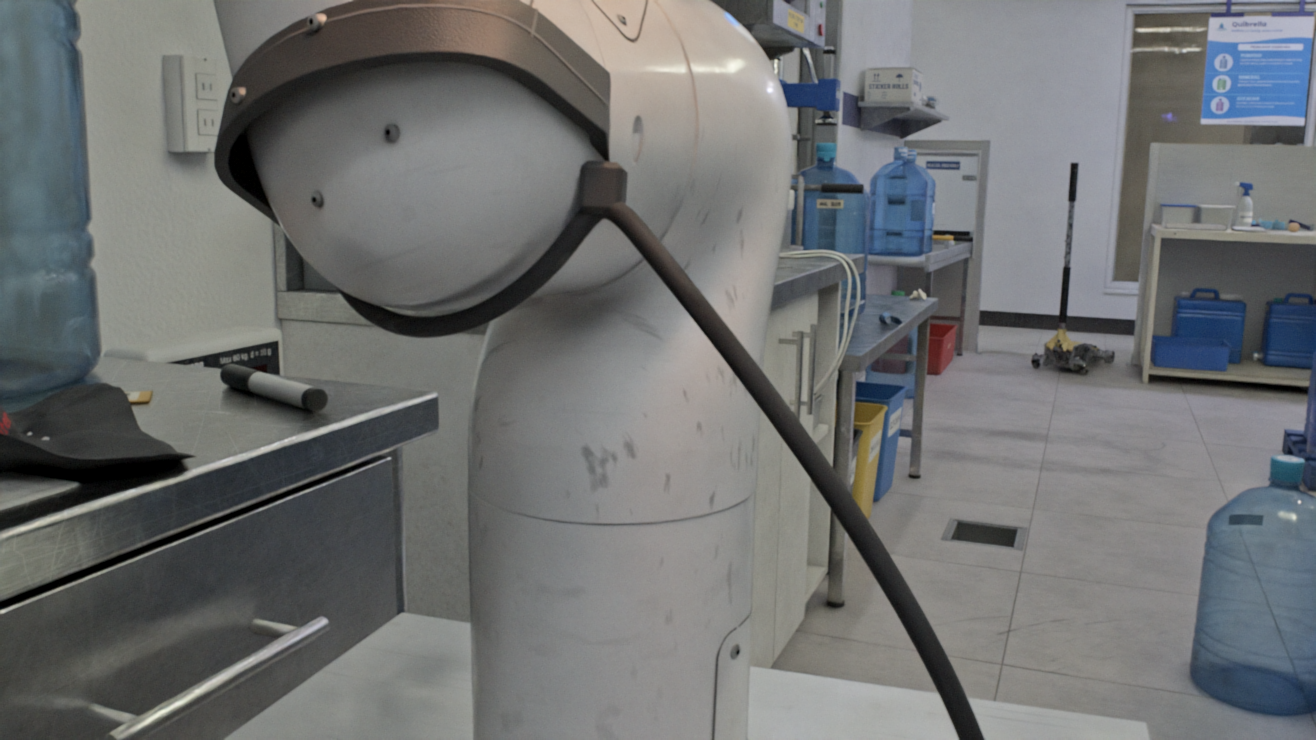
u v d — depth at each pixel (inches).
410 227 9.39
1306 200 221.40
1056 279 290.54
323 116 9.47
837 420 99.98
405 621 24.45
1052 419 184.52
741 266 12.94
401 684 21.43
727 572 13.24
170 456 24.20
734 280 12.88
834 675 88.90
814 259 88.49
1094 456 160.25
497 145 9.13
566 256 9.92
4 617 20.55
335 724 19.81
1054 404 196.79
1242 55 263.77
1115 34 275.37
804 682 21.83
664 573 12.63
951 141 245.91
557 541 12.51
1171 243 232.39
